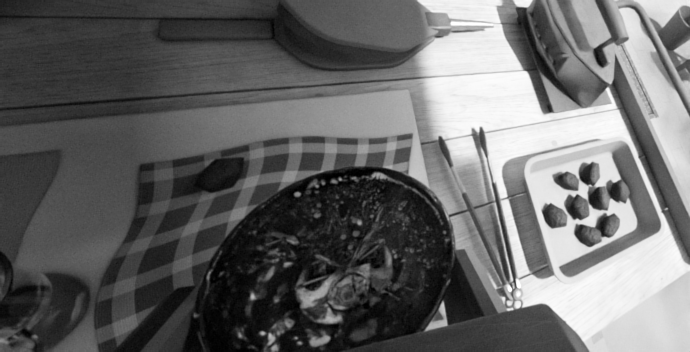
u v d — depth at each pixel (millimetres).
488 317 86
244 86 469
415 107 570
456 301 122
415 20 595
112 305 326
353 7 518
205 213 384
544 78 698
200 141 412
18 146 345
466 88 633
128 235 351
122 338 321
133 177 372
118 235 349
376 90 552
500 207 536
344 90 529
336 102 504
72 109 383
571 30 660
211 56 467
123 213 357
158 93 423
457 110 603
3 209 323
